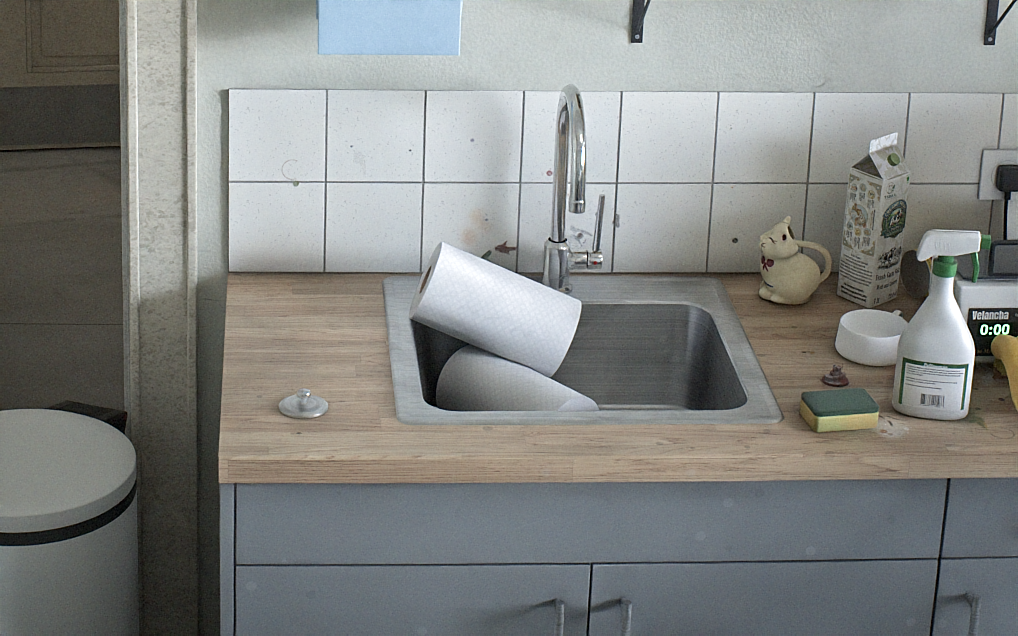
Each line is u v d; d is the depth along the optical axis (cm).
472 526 310.9
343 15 337.5
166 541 372.2
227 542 309.9
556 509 310.7
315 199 357.8
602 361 354.6
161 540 372.2
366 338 338.5
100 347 544.8
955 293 329.4
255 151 355.2
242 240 359.2
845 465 306.4
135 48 348.1
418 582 312.9
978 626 319.1
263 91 352.6
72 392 521.3
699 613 316.3
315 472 303.1
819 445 308.0
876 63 356.8
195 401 364.8
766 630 317.6
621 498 310.7
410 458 303.1
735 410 317.3
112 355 540.7
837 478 306.9
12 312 562.9
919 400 315.3
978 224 364.2
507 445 306.6
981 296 327.6
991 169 360.7
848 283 354.2
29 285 579.0
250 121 353.8
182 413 366.0
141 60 349.3
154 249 358.0
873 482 311.9
